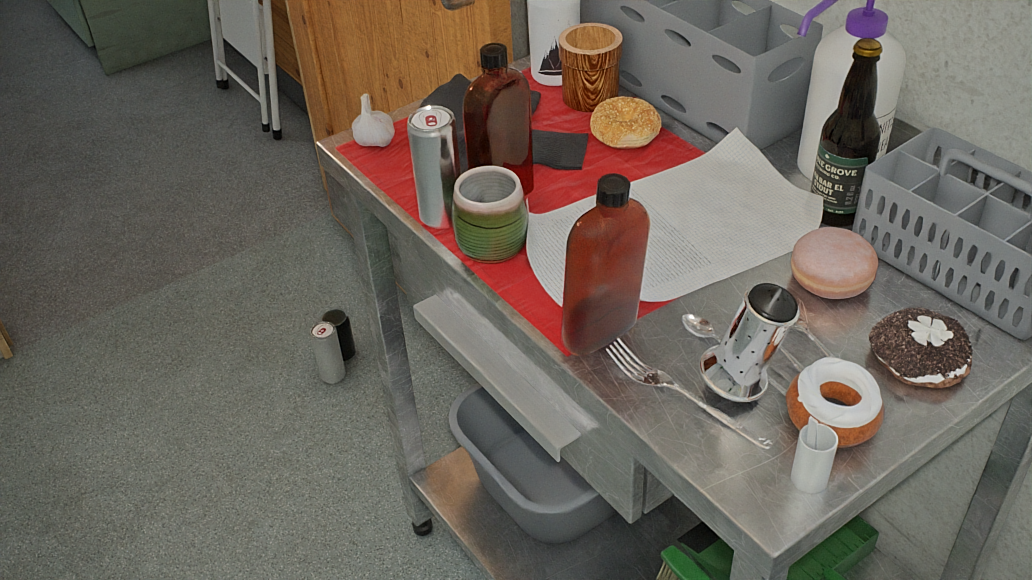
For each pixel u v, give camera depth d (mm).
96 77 3441
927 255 1206
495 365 1241
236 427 2260
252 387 2347
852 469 983
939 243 1124
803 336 1118
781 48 1289
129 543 2047
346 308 2531
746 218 1272
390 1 1936
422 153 1206
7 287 2653
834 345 1106
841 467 985
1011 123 1203
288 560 2000
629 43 1457
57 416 2310
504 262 1232
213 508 2100
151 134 3163
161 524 2077
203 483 2149
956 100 1251
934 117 1288
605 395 1068
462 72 1804
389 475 2142
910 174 1195
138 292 2614
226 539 2043
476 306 1224
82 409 2322
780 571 944
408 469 1876
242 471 2168
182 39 3541
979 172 1195
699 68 1358
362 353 2412
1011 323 1095
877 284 1174
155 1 3416
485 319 1240
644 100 1487
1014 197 1223
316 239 2738
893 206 1236
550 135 1414
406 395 1763
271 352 2429
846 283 1126
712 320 1143
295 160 3020
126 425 2280
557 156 1379
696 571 1641
